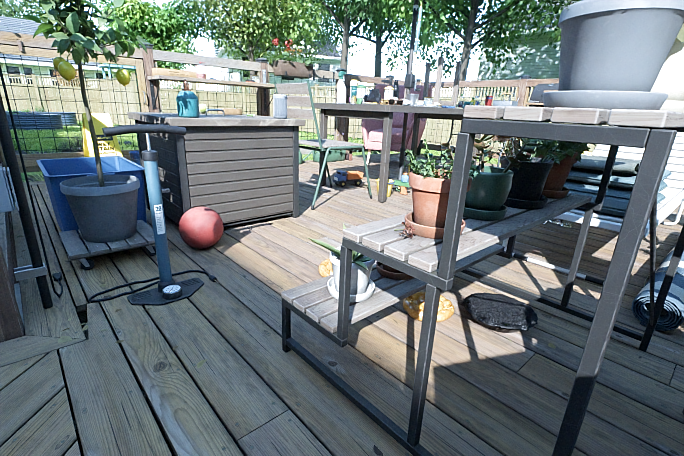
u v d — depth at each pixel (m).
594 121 0.414
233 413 0.875
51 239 1.895
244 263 1.695
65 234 1.688
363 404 0.852
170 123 1.721
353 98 2.960
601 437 0.851
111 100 15.822
